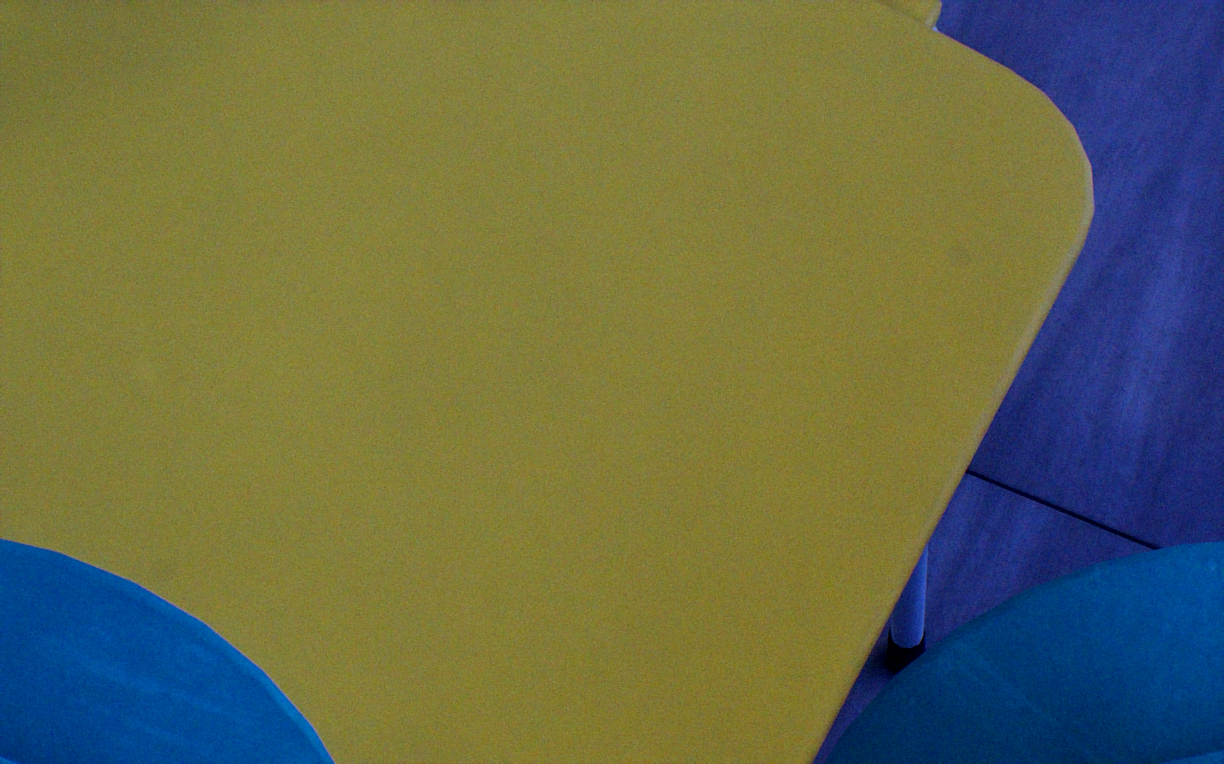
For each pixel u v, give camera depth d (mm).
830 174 821
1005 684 88
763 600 745
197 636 88
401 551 733
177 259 766
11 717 86
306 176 787
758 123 826
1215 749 86
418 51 817
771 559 752
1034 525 1309
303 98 801
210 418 742
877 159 827
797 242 807
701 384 776
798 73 838
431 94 810
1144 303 1387
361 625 720
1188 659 87
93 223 767
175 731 88
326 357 758
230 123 792
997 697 88
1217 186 1434
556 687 721
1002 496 1314
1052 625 88
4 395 735
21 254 757
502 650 723
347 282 772
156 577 716
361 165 793
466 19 826
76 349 746
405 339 766
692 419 770
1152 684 87
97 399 739
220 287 764
